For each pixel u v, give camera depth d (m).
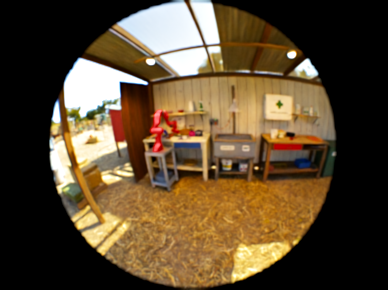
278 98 2.058
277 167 2.340
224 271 0.866
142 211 1.814
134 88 2.362
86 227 1.276
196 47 1.402
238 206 1.817
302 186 1.886
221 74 2.400
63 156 4.470
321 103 1.922
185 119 2.918
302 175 2.217
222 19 0.912
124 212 1.751
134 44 1.174
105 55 1.353
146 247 1.186
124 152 4.584
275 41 1.110
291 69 1.673
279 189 1.997
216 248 1.172
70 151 1.078
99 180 2.235
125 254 1.033
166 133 2.826
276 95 2.052
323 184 1.711
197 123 2.881
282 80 2.098
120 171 3.132
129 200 2.055
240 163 2.465
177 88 2.735
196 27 0.989
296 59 1.388
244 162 2.482
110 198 2.055
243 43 1.214
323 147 1.749
